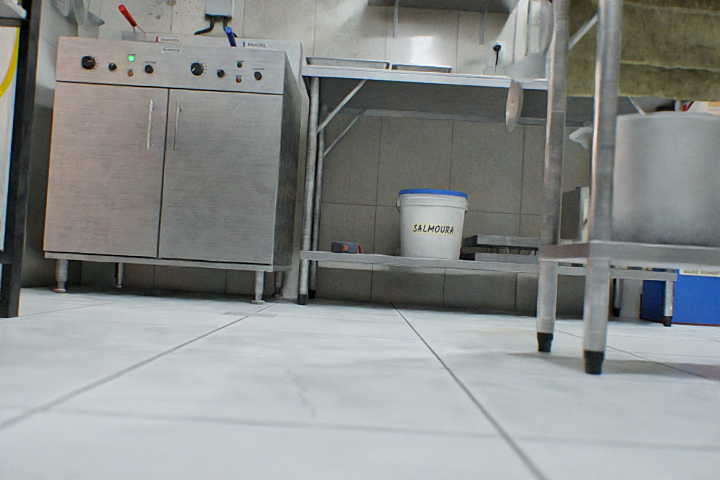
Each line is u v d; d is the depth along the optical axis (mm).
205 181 2470
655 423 790
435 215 2646
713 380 1183
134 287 3194
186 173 2470
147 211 2465
